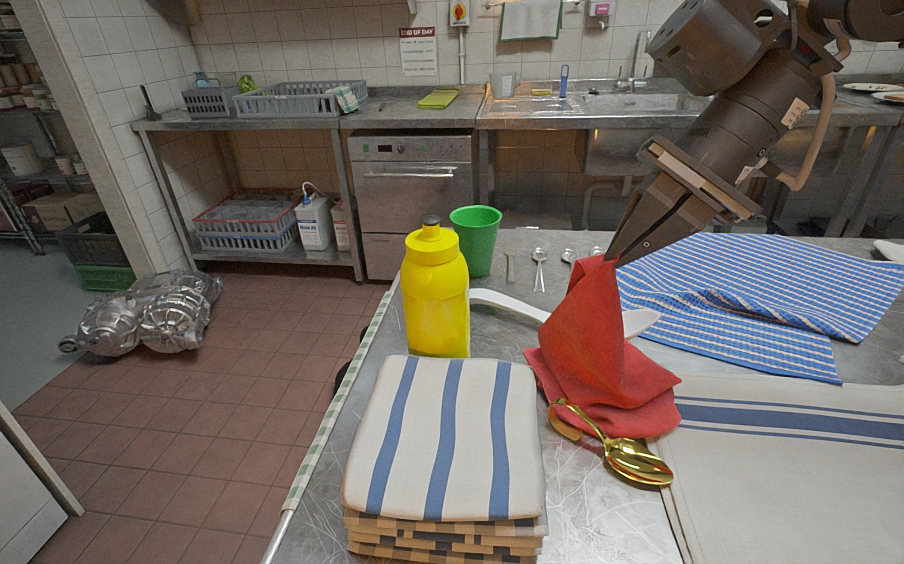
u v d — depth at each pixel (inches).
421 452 14.34
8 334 85.21
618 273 27.50
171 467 57.78
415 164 79.07
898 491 15.15
